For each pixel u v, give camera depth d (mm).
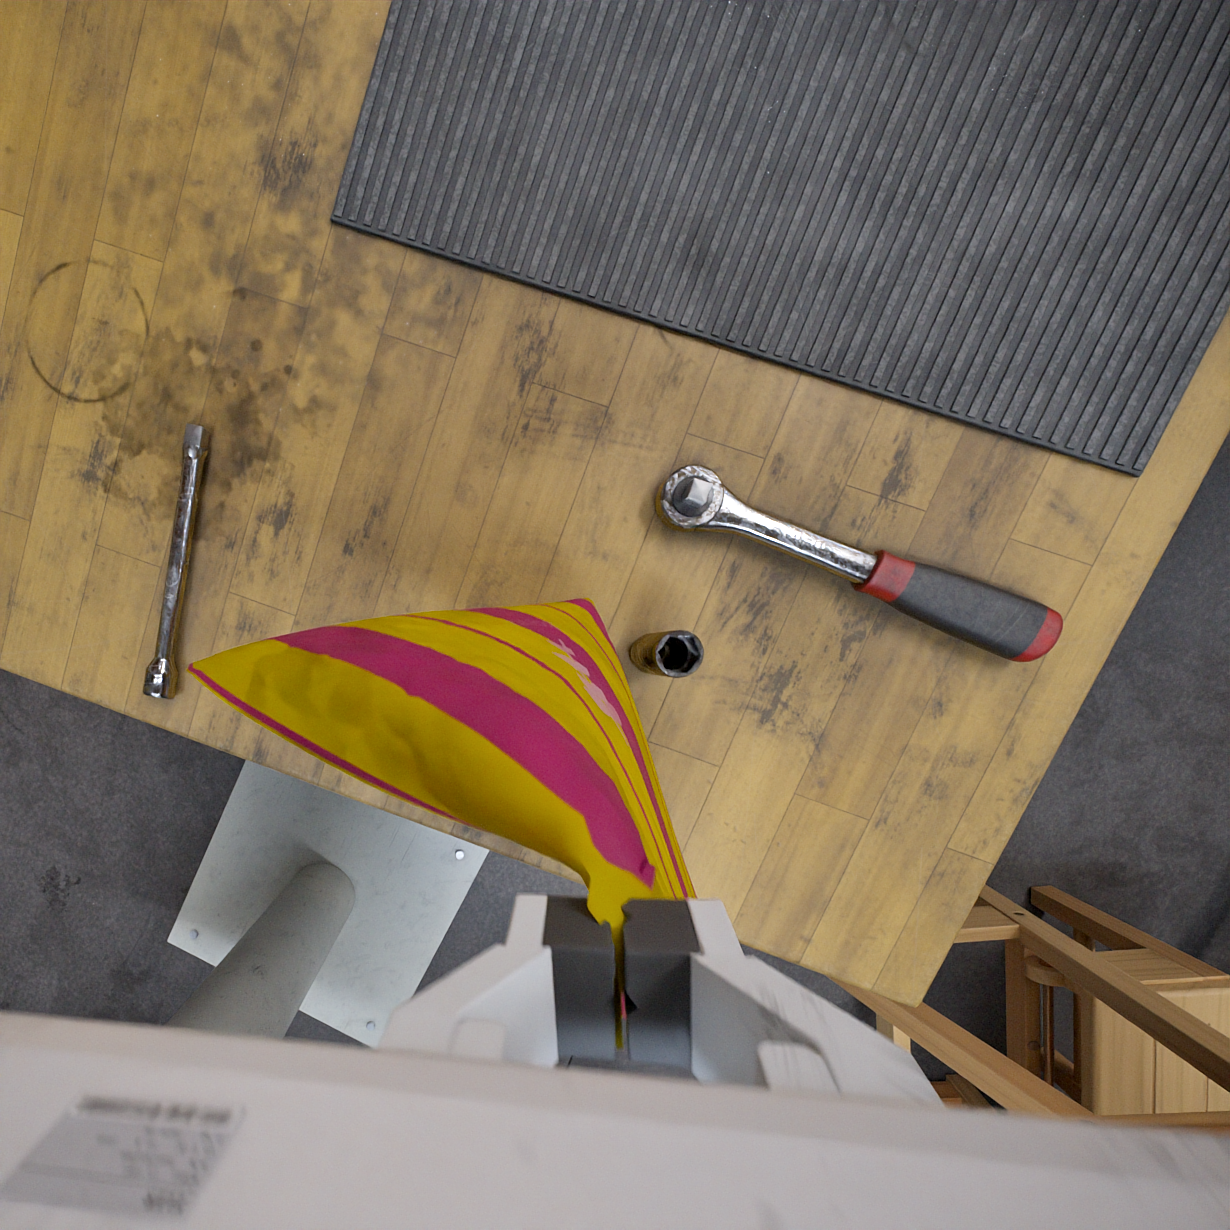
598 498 332
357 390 337
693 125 300
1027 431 303
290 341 337
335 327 334
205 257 336
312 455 345
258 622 361
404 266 326
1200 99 277
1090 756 1144
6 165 341
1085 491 307
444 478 339
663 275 310
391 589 350
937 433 310
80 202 339
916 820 337
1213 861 1146
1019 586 316
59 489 363
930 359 303
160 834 1369
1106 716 1132
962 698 326
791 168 299
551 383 326
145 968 1420
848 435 315
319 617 357
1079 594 313
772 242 303
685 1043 84
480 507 339
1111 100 282
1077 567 312
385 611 352
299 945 1003
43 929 1435
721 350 315
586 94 304
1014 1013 1018
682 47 296
